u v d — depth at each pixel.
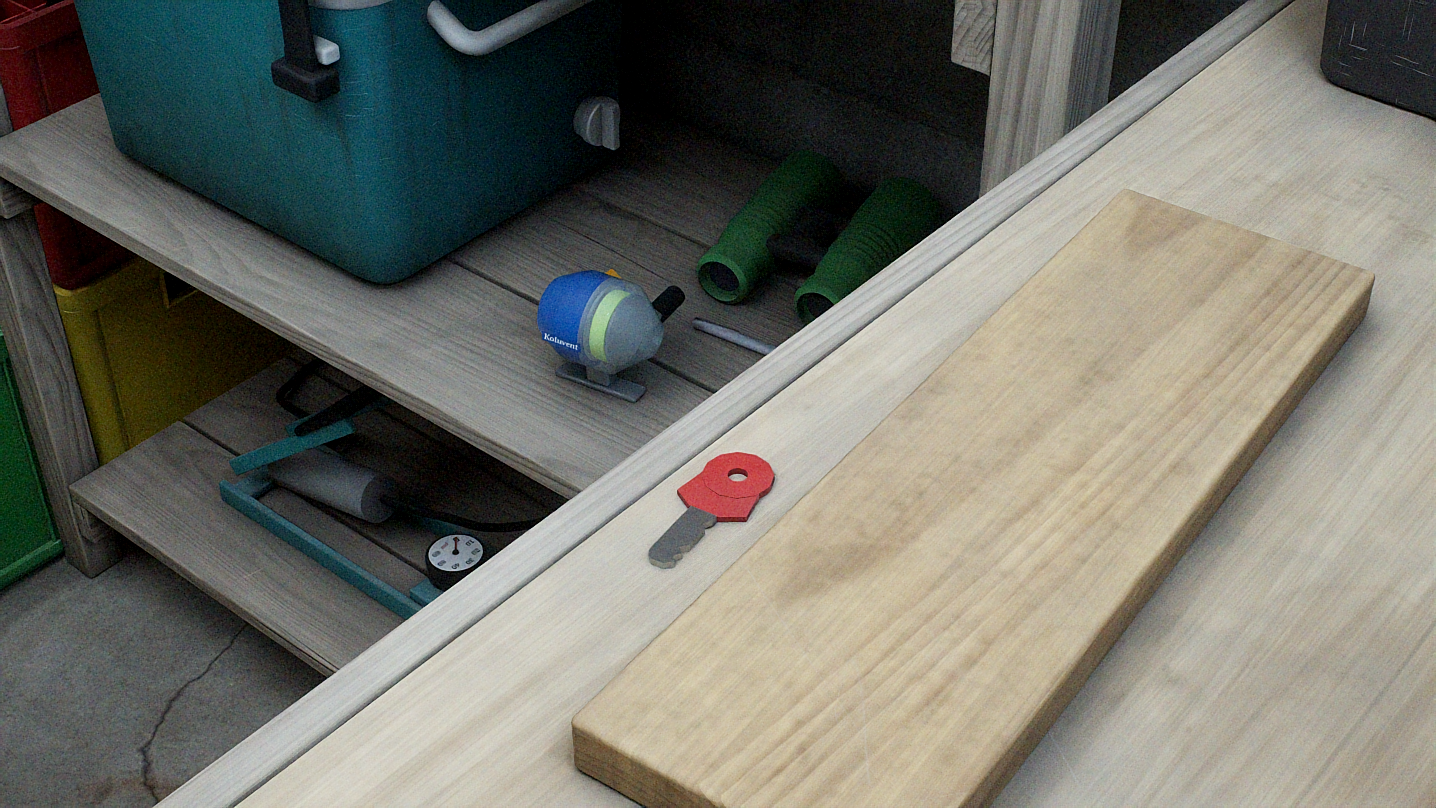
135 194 1.477
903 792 0.435
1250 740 0.471
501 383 1.284
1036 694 0.459
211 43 1.323
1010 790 0.459
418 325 1.337
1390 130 0.713
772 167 1.508
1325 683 0.487
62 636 1.770
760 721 0.452
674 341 1.321
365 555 1.681
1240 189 0.679
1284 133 0.711
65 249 1.707
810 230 1.346
